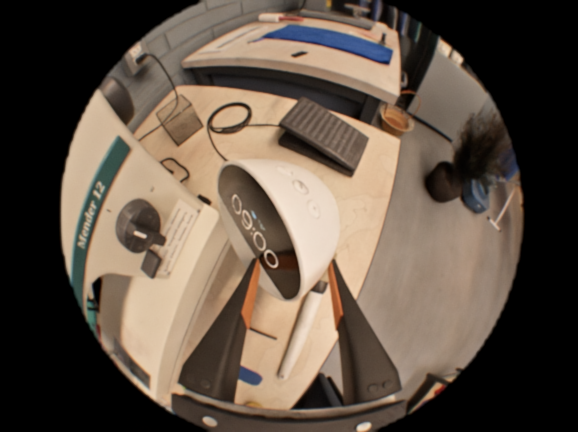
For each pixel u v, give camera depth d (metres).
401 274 0.996
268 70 0.403
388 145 0.350
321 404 0.292
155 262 0.137
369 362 0.059
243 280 0.114
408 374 0.751
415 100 1.178
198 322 0.252
